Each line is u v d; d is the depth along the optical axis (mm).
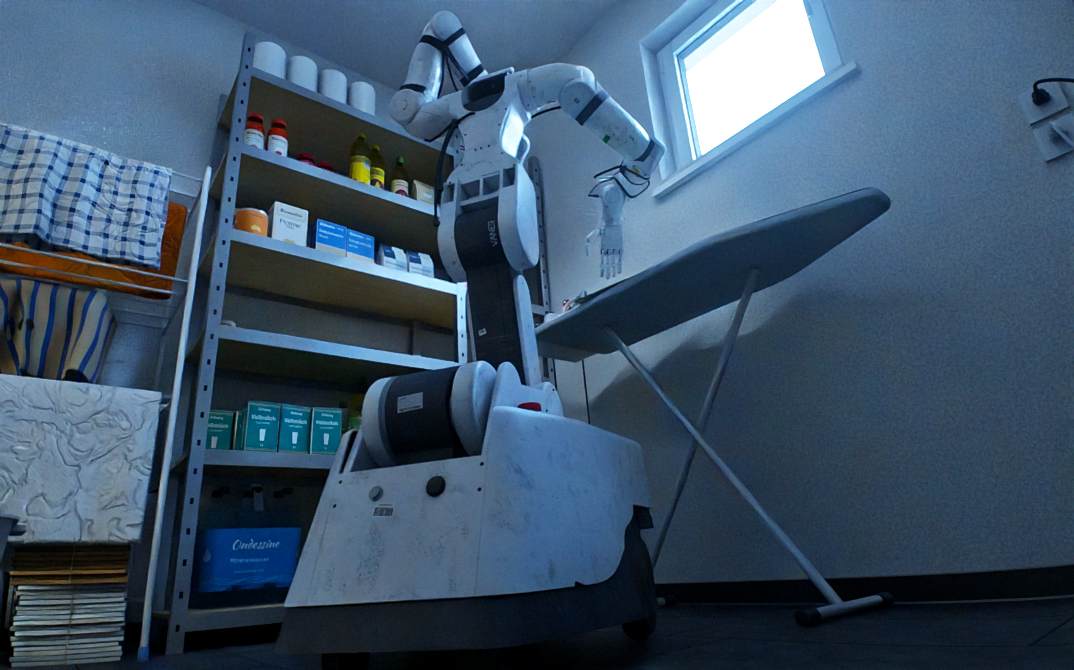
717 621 1361
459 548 798
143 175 1684
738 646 993
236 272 2124
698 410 1957
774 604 1641
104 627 1358
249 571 1719
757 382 1806
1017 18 1405
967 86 1478
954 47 1516
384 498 886
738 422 1834
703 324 1997
